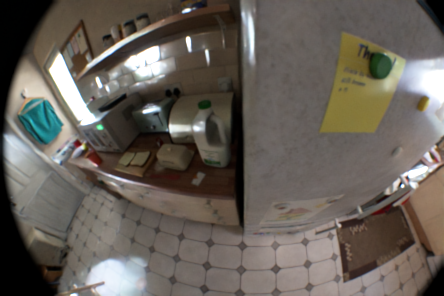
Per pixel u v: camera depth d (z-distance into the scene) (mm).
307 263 707
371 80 62
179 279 633
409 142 98
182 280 631
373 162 142
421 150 105
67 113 750
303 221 447
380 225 717
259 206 272
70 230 571
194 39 489
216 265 770
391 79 53
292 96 88
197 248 880
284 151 133
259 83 84
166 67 593
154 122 614
